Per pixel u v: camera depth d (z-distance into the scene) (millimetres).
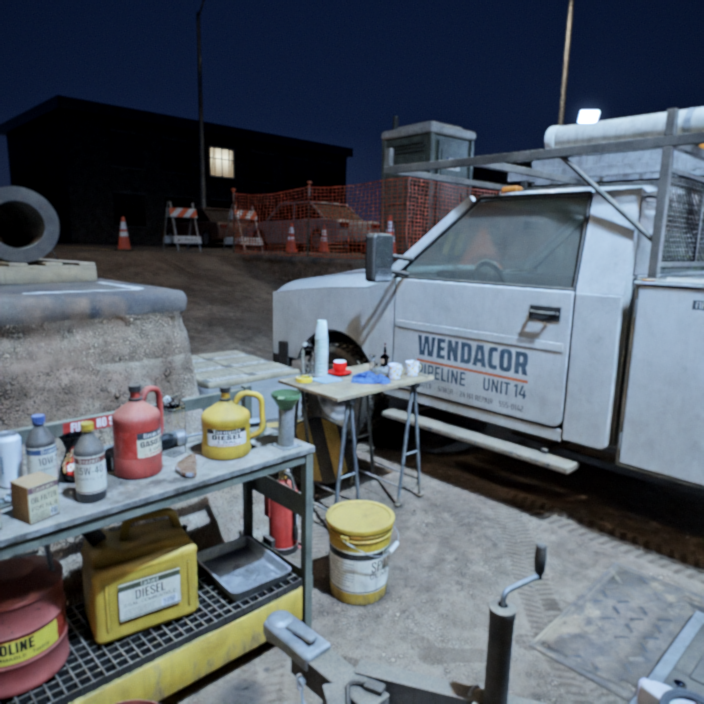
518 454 3360
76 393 2530
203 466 1972
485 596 2638
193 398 2271
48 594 1697
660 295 2746
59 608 1753
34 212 3249
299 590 2263
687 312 2671
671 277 3040
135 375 2694
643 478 4045
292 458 2130
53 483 1582
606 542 3148
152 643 1893
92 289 2797
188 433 2888
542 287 3229
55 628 1735
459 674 2153
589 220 3085
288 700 2013
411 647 2293
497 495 3712
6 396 2364
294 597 2249
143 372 2720
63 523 1572
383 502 3577
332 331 5648
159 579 1928
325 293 4561
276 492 2411
